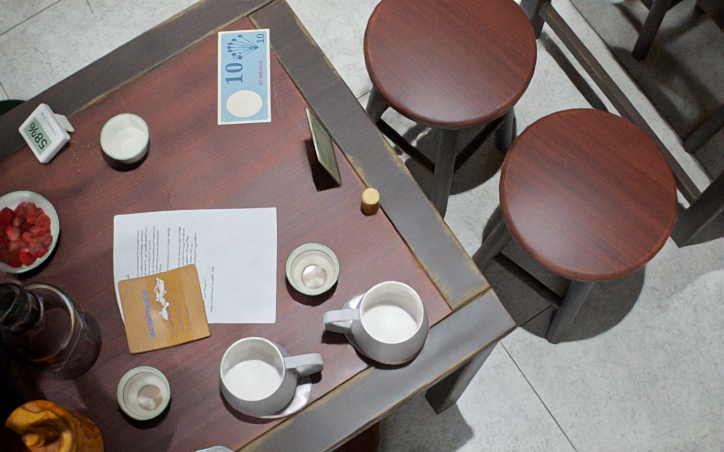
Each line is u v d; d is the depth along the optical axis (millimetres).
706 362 1906
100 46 2126
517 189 1543
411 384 1163
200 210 1230
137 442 1138
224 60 1300
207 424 1146
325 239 1222
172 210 1233
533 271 1966
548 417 1871
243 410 1100
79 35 2135
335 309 1193
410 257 1215
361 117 1275
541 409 1876
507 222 1532
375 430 1421
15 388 1155
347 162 1255
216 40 1312
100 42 2129
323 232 1225
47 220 1202
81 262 1209
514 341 1920
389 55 1618
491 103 1591
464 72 1609
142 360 1170
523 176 1550
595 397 1884
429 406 1877
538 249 1511
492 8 1649
